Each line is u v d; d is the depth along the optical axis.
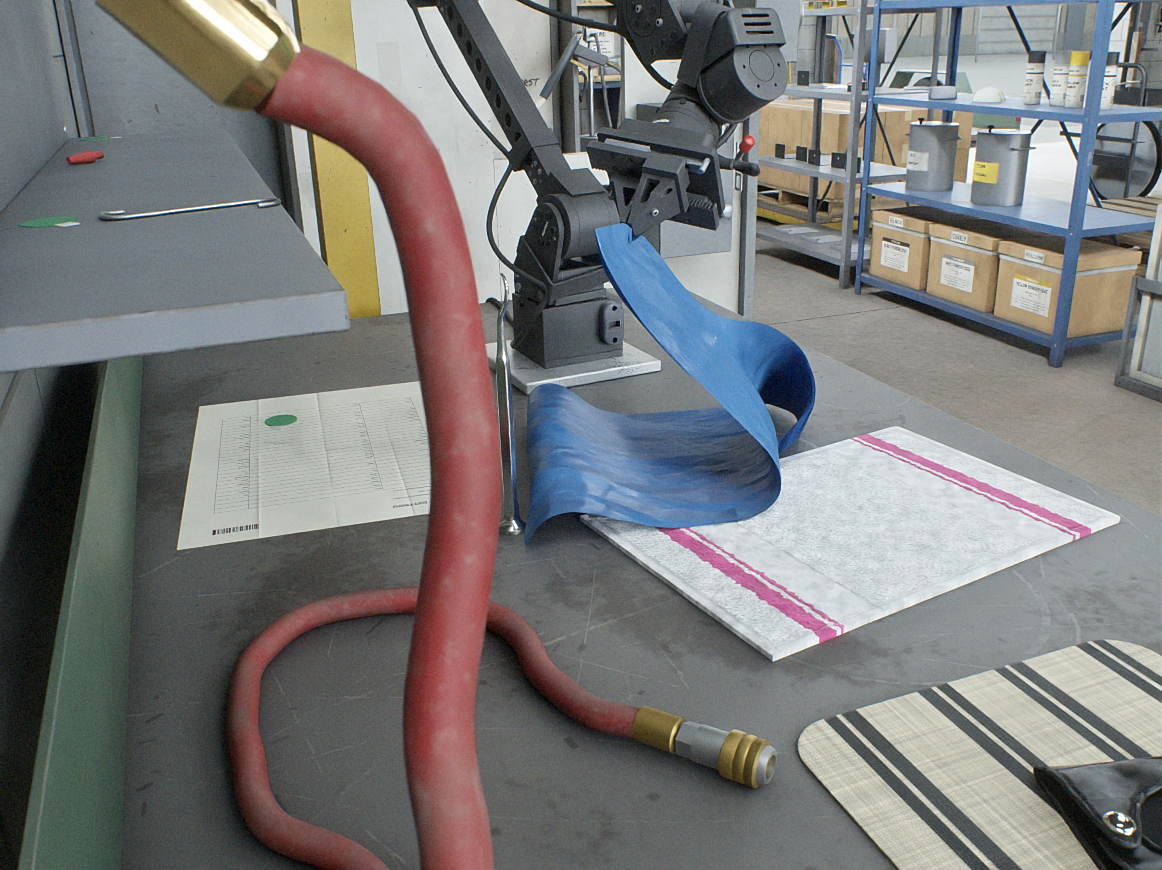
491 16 3.747
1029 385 3.715
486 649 0.639
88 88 1.569
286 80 0.210
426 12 2.277
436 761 0.231
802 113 6.423
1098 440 3.219
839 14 4.782
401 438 0.973
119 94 1.587
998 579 0.703
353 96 0.219
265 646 0.621
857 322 4.543
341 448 0.953
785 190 6.717
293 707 0.588
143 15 0.196
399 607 0.673
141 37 0.202
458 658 0.234
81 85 1.497
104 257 0.504
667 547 0.749
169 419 1.038
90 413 1.110
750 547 0.745
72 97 1.485
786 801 0.507
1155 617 0.653
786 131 6.620
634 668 0.616
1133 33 10.136
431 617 0.234
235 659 0.635
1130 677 0.591
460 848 0.229
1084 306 3.882
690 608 0.678
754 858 0.473
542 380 1.084
